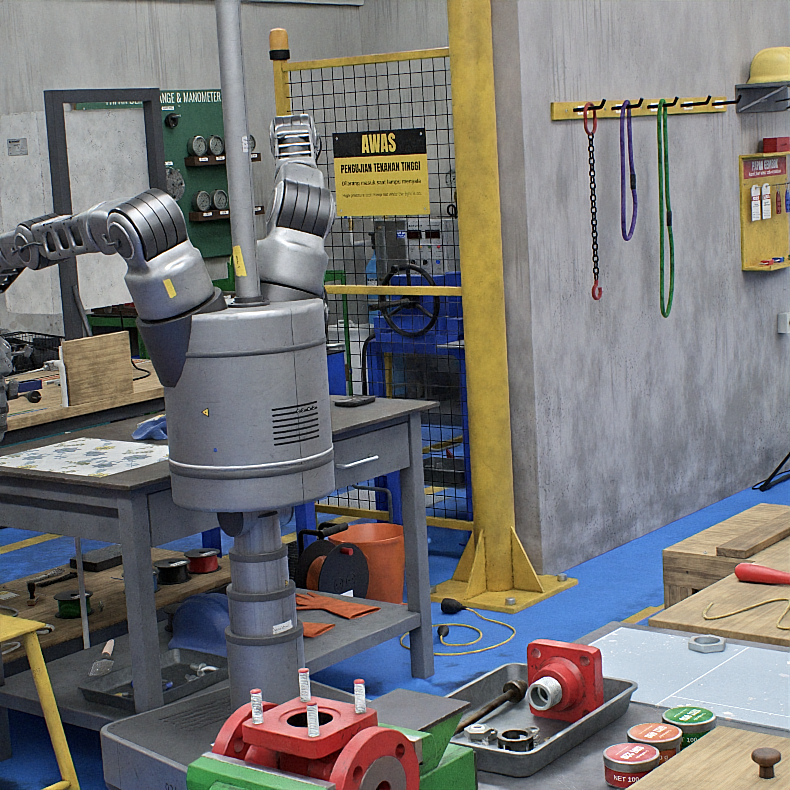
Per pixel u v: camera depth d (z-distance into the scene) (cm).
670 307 620.5
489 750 181.0
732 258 676.9
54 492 400.2
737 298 682.4
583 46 577.8
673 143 632.6
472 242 540.2
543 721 197.9
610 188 597.2
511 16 546.4
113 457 412.7
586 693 194.6
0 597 509.5
